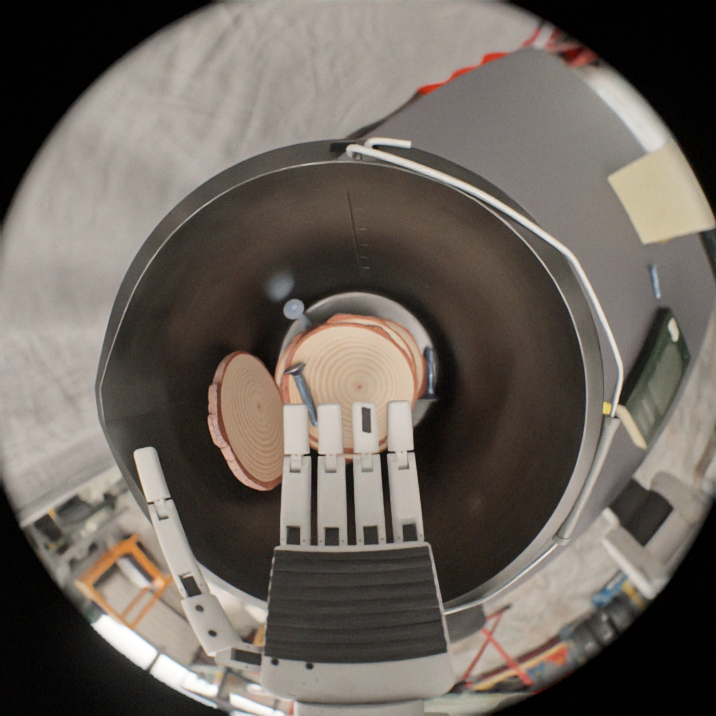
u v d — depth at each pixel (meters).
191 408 0.230
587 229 0.357
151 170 0.169
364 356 0.294
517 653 1.416
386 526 0.255
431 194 0.136
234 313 0.258
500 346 0.217
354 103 0.297
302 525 0.131
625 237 0.350
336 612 0.084
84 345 0.230
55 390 0.205
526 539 0.146
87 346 0.237
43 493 0.223
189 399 0.228
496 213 0.122
